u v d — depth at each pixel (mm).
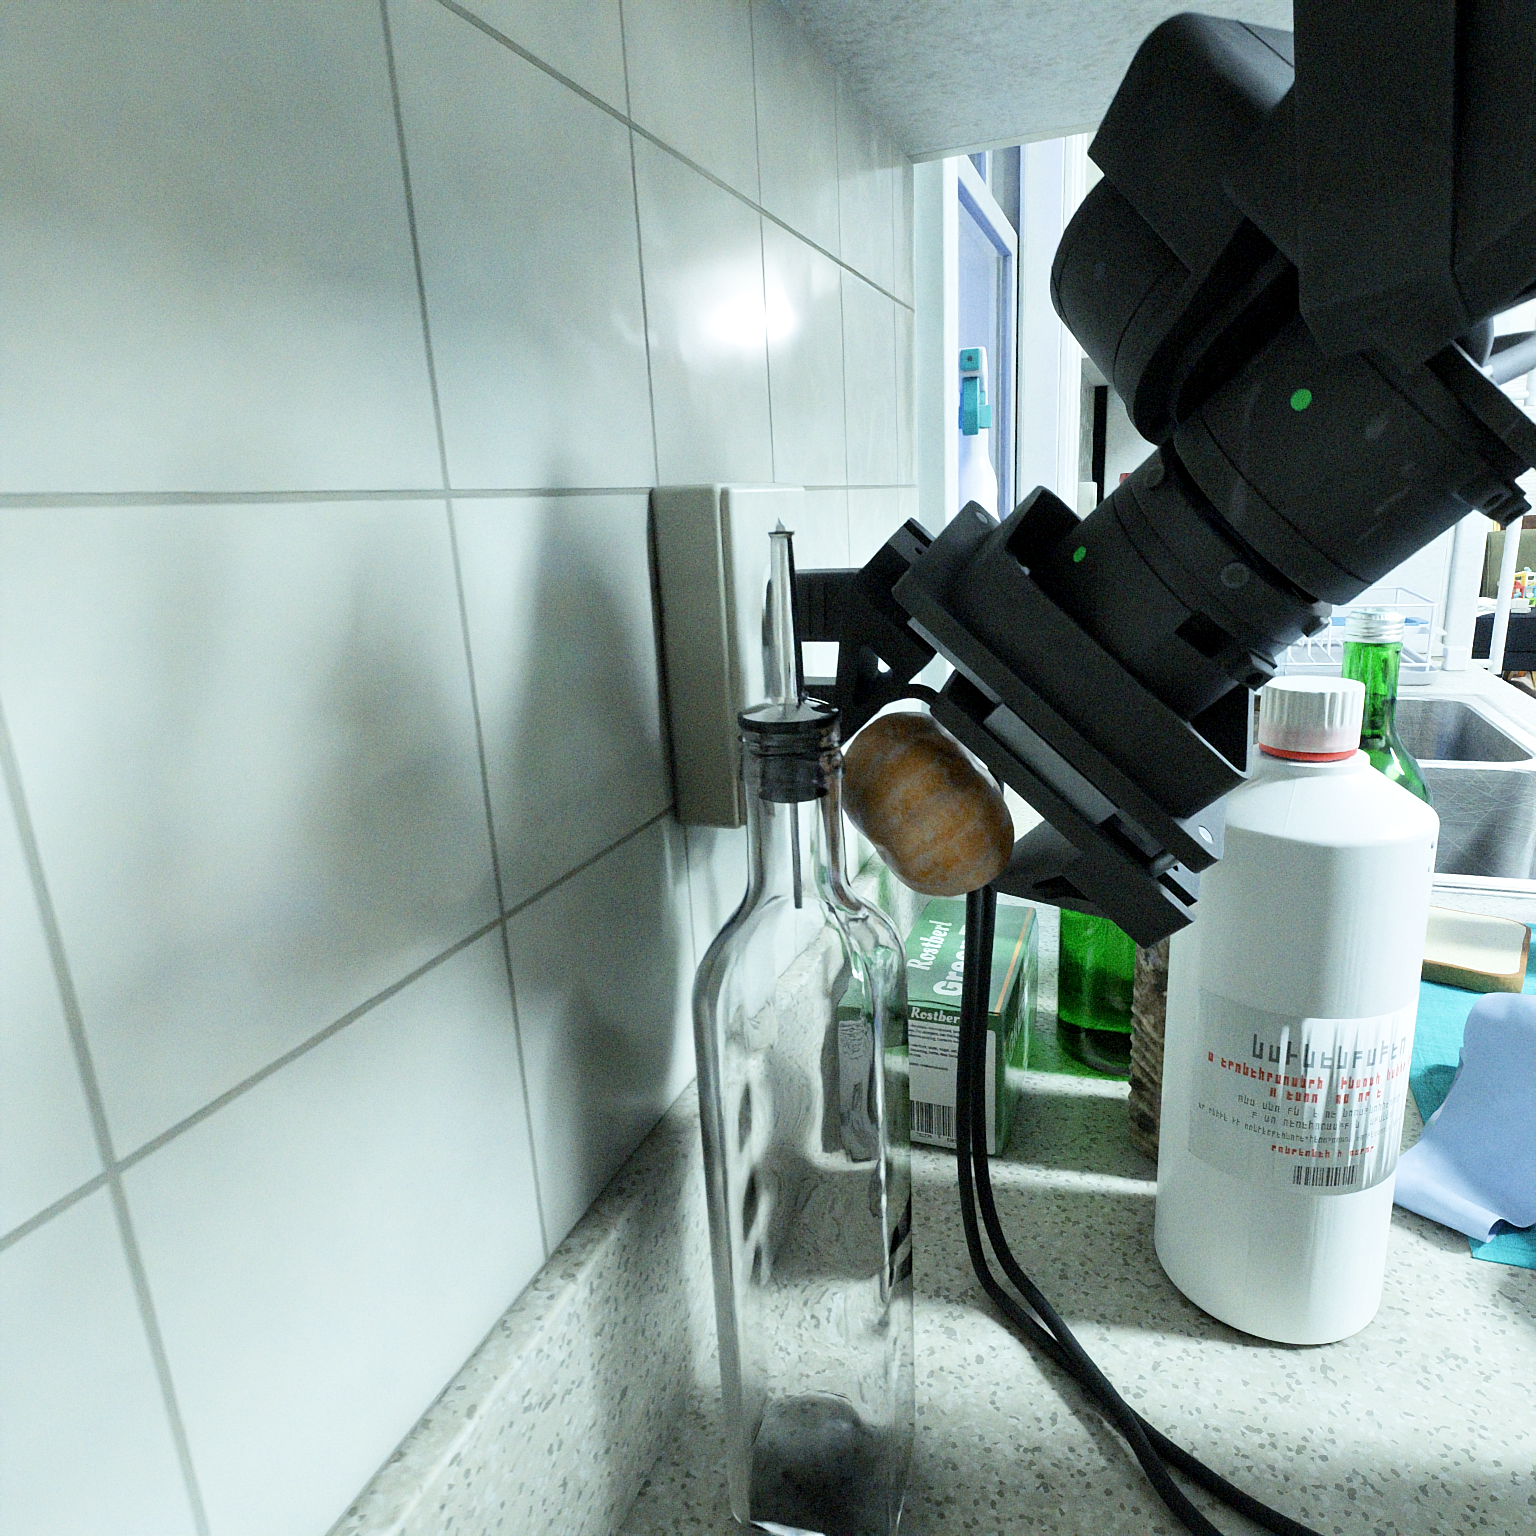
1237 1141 356
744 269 389
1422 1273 399
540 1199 286
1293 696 335
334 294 201
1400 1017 337
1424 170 157
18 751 150
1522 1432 332
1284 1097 343
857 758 287
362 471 210
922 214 648
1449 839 1079
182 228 170
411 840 229
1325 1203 350
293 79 190
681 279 340
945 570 256
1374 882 319
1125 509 235
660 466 333
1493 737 1222
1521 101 147
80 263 155
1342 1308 362
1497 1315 378
